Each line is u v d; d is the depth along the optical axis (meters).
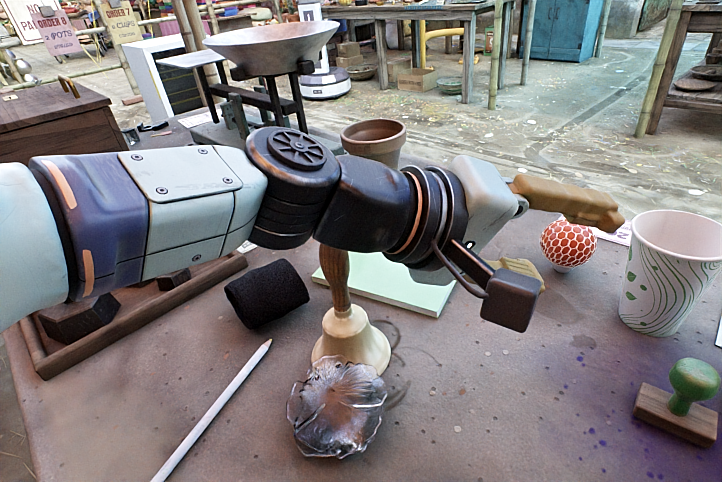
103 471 0.341
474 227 0.247
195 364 0.427
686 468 0.302
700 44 4.788
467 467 0.317
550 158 2.638
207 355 0.436
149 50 2.688
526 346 0.407
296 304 0.451
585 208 0.281
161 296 0.492
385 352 0.407
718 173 2.280
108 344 0.460
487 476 0.310
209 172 0.173
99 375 0.427
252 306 0.430
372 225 0.228
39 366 0.418
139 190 0.150
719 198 2.072
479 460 0.320
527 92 3.868
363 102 4.109
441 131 3.226
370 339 0.393
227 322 0.475
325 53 4.087
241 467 0.333
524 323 0.198
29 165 0.144
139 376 0.421
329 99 4.316
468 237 0.253
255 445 0.347
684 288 0.355
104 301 0.477
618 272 0.484
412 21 4.402
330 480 0.318
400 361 0.406
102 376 0.425
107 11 1.088
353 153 0.668
